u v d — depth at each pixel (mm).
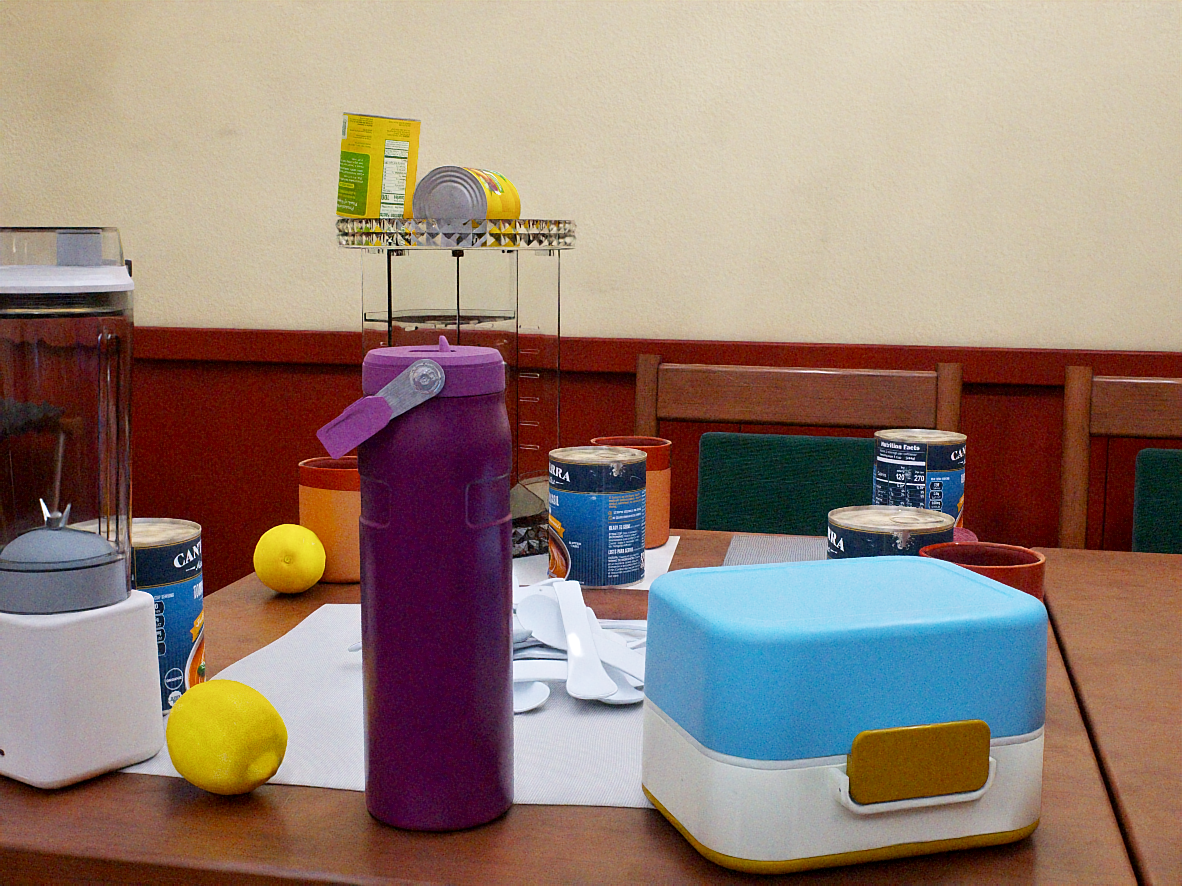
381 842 773
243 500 2301
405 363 752
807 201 2067
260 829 789
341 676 1057
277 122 2210
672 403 1959
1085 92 1975
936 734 722
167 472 2321
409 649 768
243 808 817
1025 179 2005
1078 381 1849
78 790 841
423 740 774
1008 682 751
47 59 2272
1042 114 1989
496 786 795
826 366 2076
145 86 2245
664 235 2114
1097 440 2030
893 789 719
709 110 2078
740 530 1941
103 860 760
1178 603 1293
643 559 1351
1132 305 1998
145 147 2258
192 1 2212
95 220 2290
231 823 796
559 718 971
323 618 1212
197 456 2307
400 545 762
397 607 767
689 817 754
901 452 1433
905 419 1894
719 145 2082
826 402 1915
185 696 832
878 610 751
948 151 2020
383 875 734
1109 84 1968
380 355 762
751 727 716
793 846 724
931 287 2048
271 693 1017
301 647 1128
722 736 724
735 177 2083
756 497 1935
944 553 1027
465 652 772
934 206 2033
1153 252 1984
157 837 777
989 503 2070
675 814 773
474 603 770
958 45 2000
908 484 1433
